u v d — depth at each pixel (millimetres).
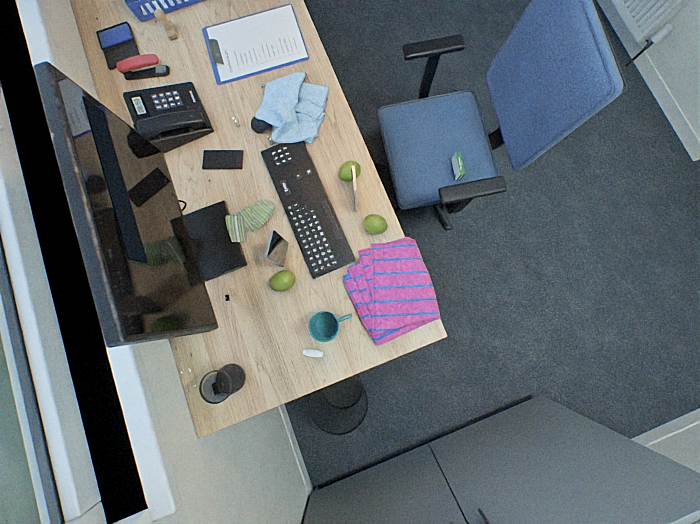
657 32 1596
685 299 1601
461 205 1151
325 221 901
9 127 735
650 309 1595
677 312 1591
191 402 844
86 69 989
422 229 1670
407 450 1504
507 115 1089
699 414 1483
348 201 926
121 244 536
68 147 507
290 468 1340
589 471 910
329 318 868
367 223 859
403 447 1506
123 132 681
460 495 1021
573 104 821
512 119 1070
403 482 1211
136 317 504
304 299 883
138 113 899
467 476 1099
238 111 974
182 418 808
